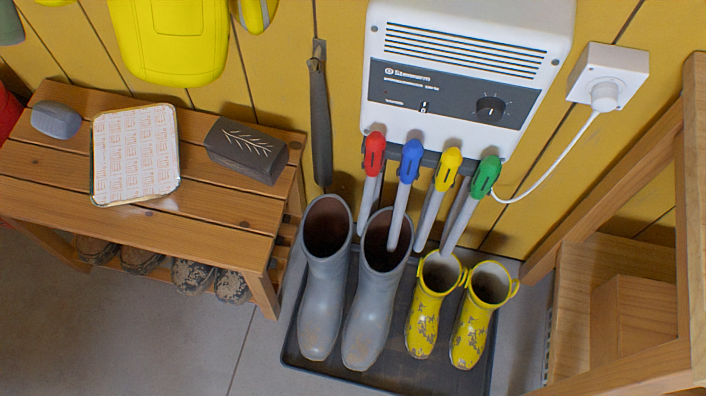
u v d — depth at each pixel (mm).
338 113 1095
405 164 883
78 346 1419
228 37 727
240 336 1430
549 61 677
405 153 859
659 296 1007
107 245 1352
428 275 1466
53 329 1438
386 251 1411
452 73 737
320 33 900
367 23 704
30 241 1545
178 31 679
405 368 1392
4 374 1390
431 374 1386
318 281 1309
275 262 1519
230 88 1109
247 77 1069
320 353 1343
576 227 1134
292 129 1192
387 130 898
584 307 1133
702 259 618
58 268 1511
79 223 1080
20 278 1499
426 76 753
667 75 803
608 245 1192
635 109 881
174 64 725
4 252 1531
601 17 741
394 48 719
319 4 843
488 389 1346
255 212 1091
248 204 1099
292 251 1533
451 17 669
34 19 1063
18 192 1110
